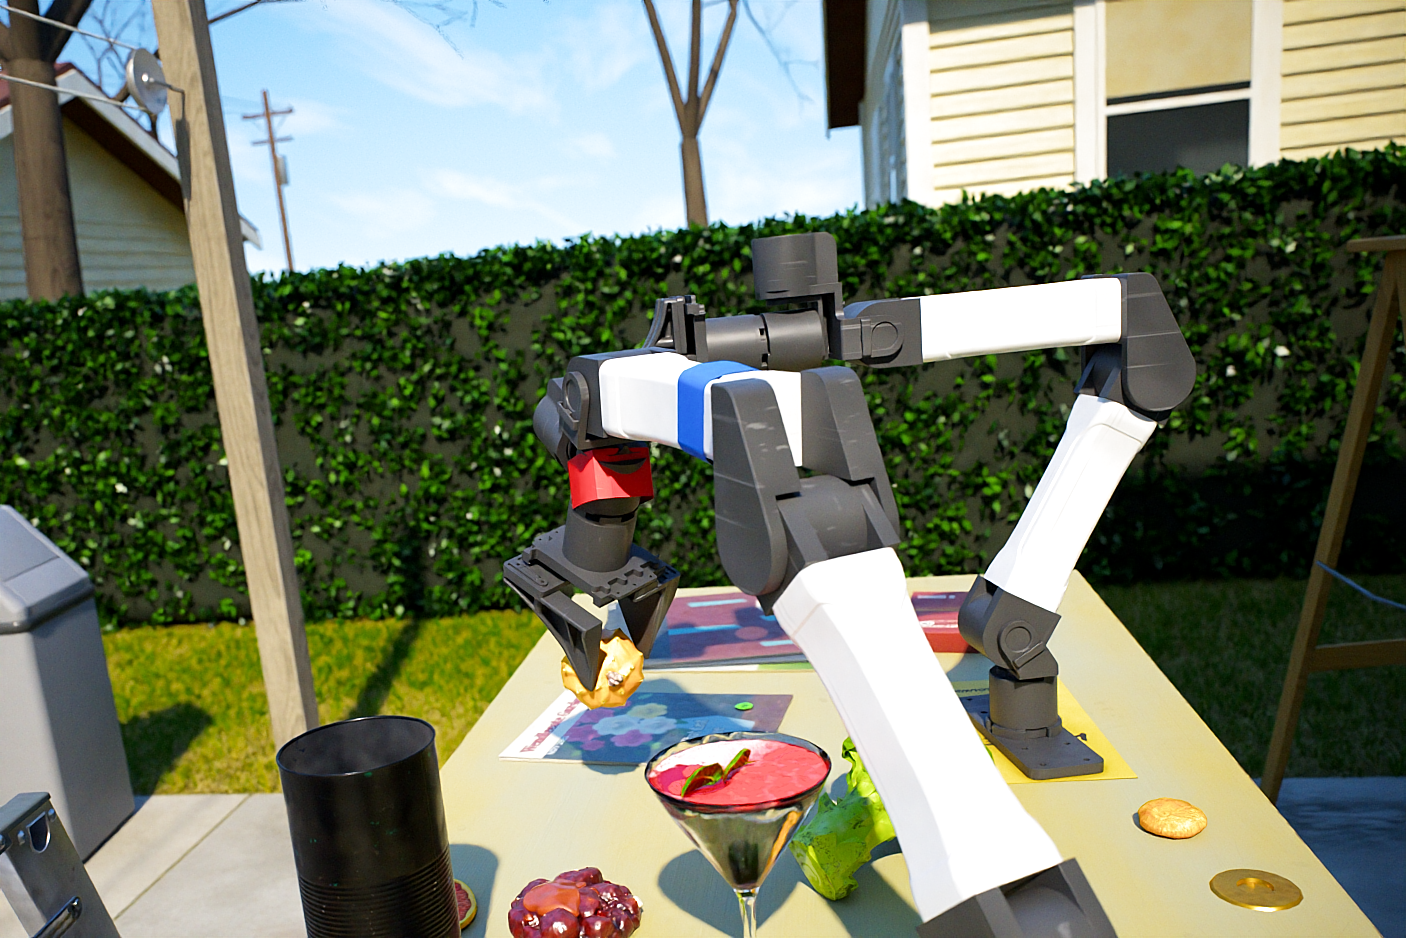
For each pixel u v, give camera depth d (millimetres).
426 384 4633
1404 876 2252
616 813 1094
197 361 4787
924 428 4324
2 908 2701
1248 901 843
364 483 4778
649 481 937
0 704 2750
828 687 684
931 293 4210
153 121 26915
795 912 894
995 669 1166
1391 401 4020
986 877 593
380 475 4758
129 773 3340
